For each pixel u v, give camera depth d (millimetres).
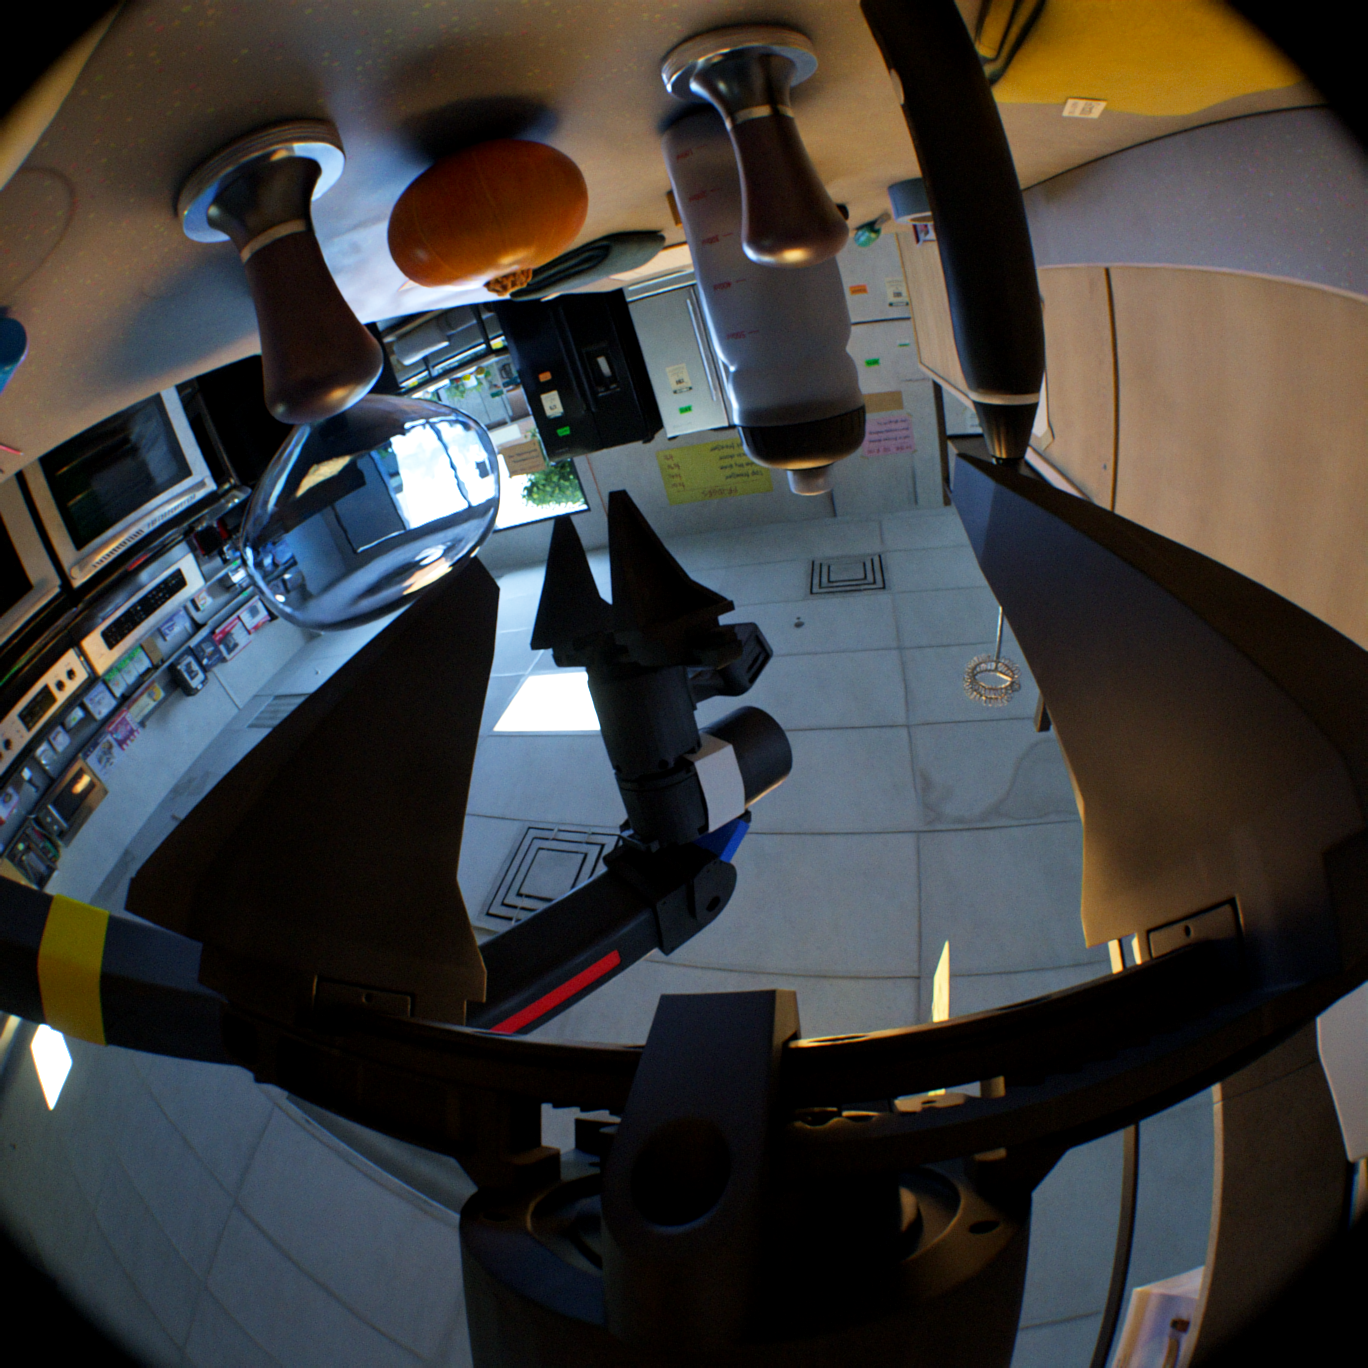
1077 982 1253
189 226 77
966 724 2297
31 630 875
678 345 3142
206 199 70
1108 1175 714
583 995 303
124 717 3346
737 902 1945
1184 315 194
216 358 229
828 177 307
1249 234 87
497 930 2083
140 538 1294
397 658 76
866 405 3370
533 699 3450
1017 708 2264
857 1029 1426
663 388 3356
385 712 73
